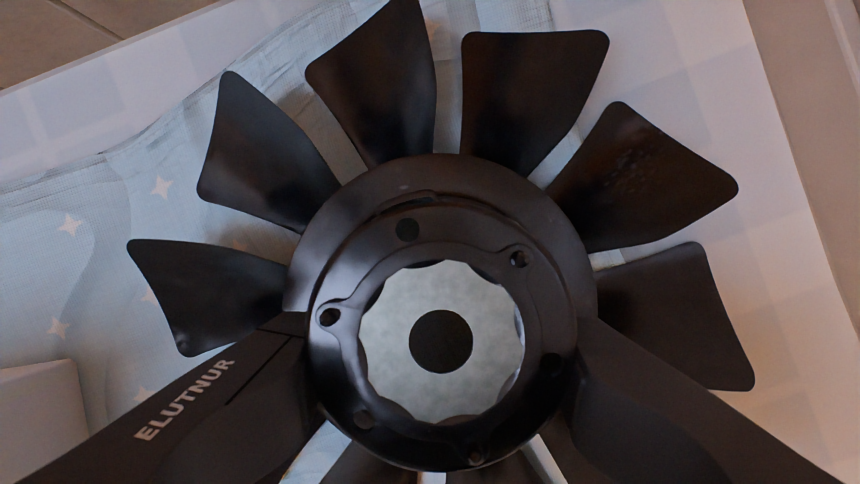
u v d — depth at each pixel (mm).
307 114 149
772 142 145
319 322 83
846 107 196
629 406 81
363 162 149
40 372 142
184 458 71
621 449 85
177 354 154
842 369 147
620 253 147
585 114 146
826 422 147
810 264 146
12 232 154
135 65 151
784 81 221
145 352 154
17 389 134
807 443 148
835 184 215
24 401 135
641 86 145
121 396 155
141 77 151
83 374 155
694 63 145
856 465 147
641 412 80
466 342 150
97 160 152
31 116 153
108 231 152
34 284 154
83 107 152
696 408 79
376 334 87
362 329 87
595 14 145
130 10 373
